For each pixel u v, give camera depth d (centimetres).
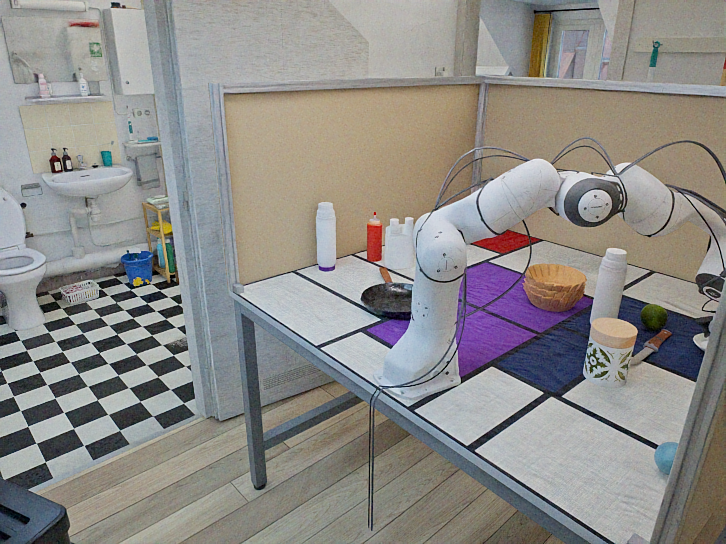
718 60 207.7
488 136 239.1
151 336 323.2
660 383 128.4
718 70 208.5
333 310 164.9
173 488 209.4
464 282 114.3
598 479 98.9
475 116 237.2
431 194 233.0
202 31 189.8
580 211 108.0
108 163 382.9
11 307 326.4
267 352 249.6
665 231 114.3
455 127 230.6
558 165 216.4
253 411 194.8
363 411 256.1
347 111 190.4
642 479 98.9
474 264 202.1
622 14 228.1
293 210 187.6
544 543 186.2
